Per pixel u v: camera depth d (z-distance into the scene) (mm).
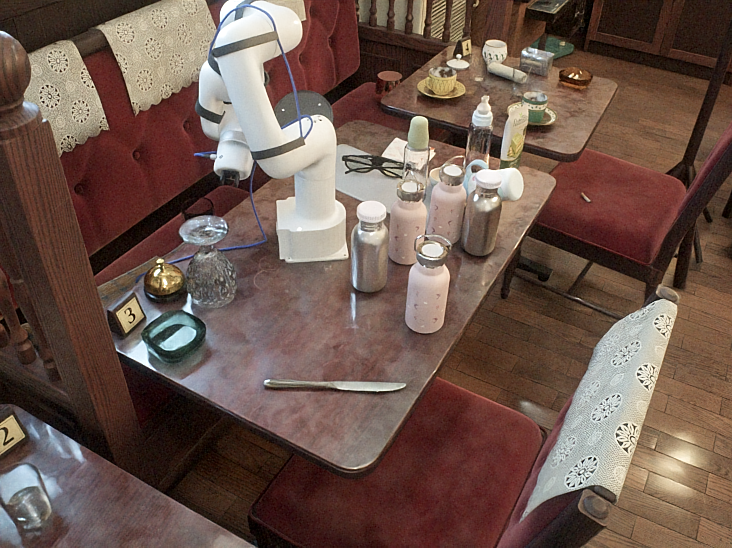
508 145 1528
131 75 1611
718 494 1670
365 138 1759
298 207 1315
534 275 2353
